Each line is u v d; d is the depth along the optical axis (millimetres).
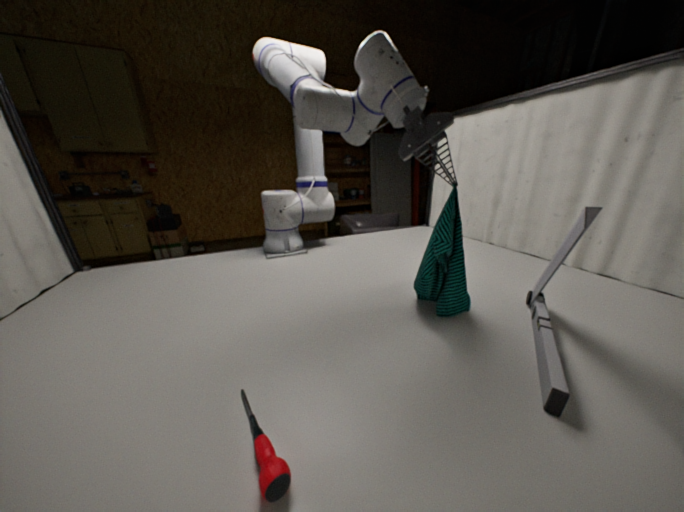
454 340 542
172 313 656
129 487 291
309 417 375
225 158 3815
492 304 686
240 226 4245
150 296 748
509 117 1076
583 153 867
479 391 416
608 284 798
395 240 1329
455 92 5212
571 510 268
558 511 267
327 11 3746
